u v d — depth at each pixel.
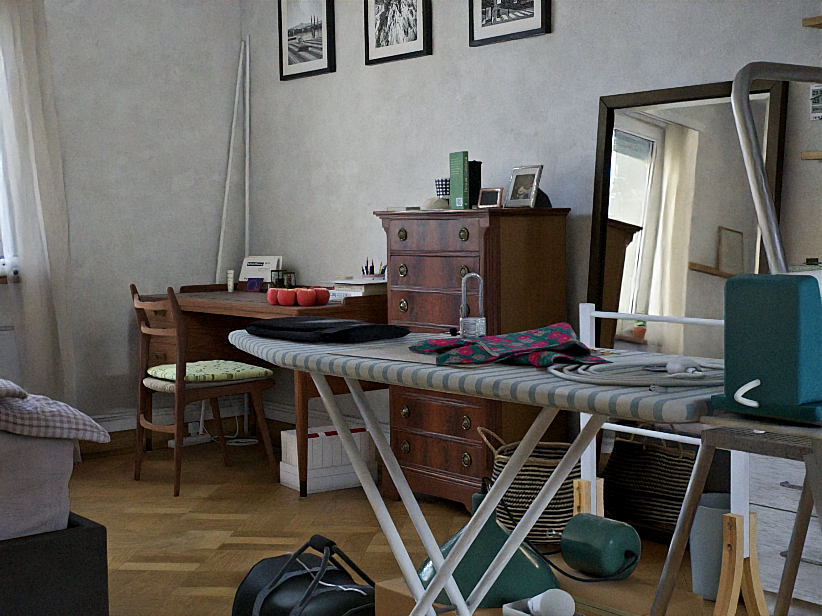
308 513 4.662
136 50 6.050
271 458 5.197
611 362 1.556
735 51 4.025
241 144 6.431
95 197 5.954
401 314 4.767
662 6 4.248
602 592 2.296
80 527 3.144
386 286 5.122
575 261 4.633
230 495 4.991
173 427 5.009
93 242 5.958
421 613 1.784
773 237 1.662
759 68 1.727
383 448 1.970
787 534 3.292
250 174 6.411
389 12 5.388
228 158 6.388
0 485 3.040
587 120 4.546
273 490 5.070
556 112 4.667
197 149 6.277
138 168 6.084
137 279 6.106
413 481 4.751
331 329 1.911
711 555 3.513
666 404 1.273
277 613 2.648
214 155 6.337
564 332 1.703
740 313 1.227
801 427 1.210
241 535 4.353
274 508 4.752
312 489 5.003
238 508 4.763
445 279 4.549
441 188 4.873
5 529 3.044
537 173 4.458
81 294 5.932
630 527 2.367
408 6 5.283
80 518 3.240
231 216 6.414
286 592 2.676
